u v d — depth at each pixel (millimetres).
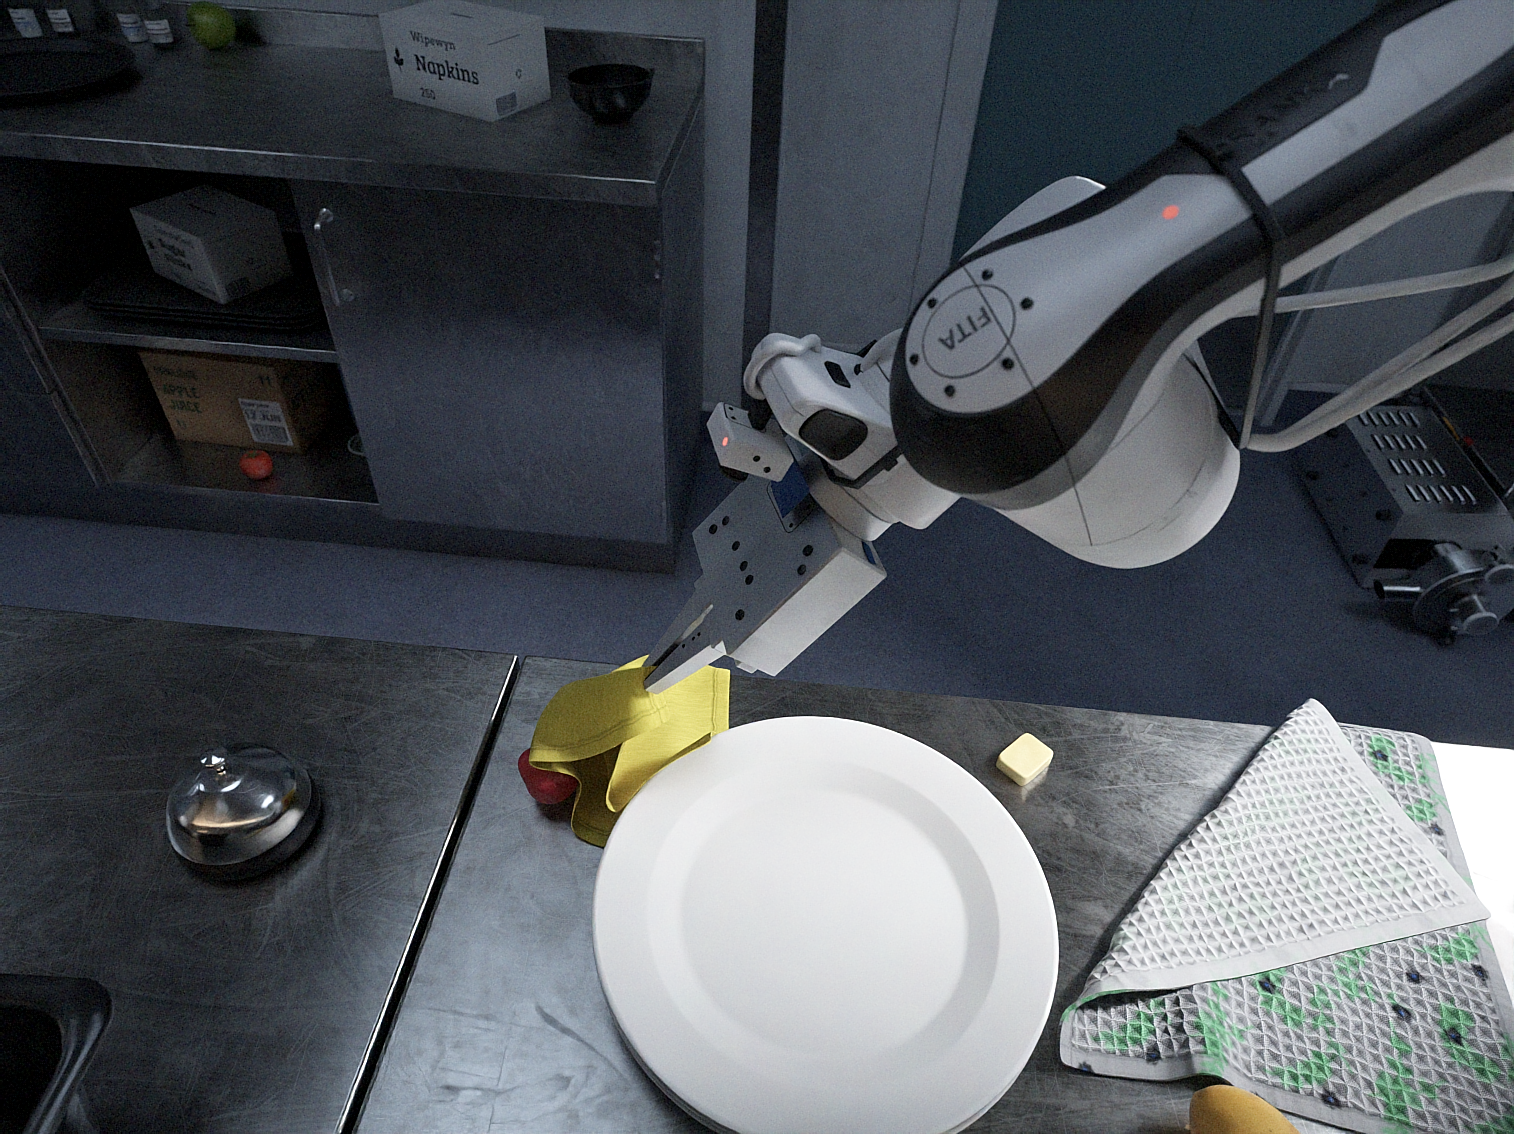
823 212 2410
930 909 580
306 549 2156
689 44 1844
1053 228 343
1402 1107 527
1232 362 2660
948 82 2180
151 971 555
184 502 2131
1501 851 653
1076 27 2155
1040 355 325
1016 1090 528
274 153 1489
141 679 713
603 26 1855
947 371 342
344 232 1592
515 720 700
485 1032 538
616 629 2015
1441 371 2546
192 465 2087
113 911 581
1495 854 651
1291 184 302
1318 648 2062
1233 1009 561
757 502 552
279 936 574
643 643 1989
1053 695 1932
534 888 603
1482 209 2267
